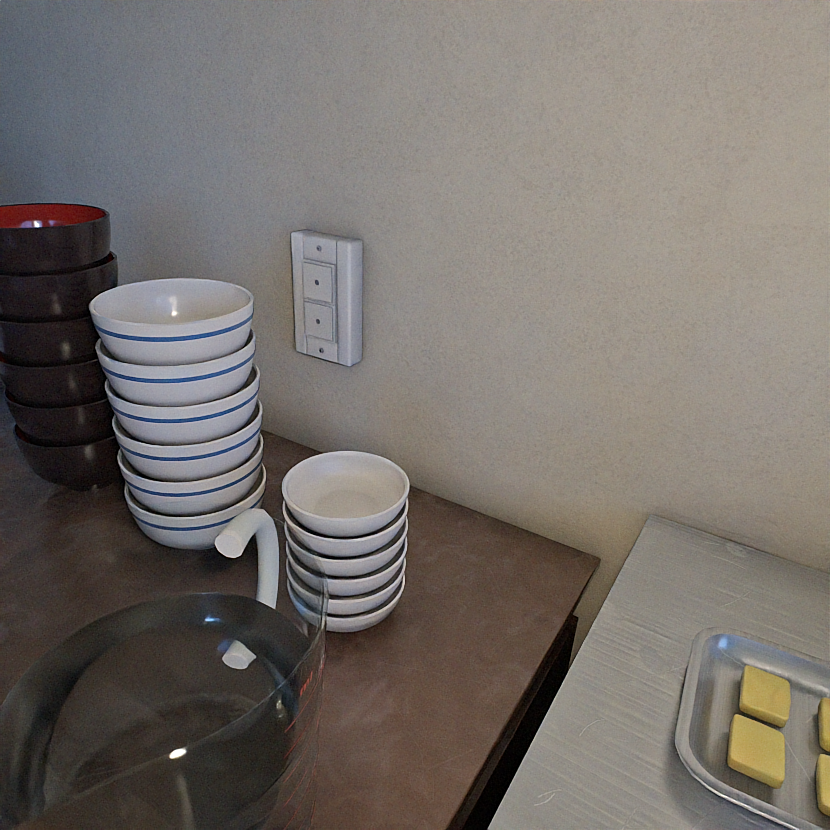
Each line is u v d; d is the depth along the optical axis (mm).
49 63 735
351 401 679
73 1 681
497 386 578
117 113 707
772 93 398
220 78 616
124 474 513
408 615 508
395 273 591
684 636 420
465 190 526
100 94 710
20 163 834
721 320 460
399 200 562
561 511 591
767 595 458
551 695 575
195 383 466
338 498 483
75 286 534
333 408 697
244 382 508
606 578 591
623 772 335
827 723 352
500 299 545
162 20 627
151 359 454
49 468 595
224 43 599
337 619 463
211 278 724
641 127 442
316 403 708
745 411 474
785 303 435
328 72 553
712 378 478
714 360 472
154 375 455
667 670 395
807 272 422
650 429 517
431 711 432
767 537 499
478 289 553
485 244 534
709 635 400
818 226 410
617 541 571
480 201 523
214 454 496
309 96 572
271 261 667
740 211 430
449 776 392
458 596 529
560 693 376
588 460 557
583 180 475
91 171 766
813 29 378
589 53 443
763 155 412
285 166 613
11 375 554
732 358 465
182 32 620
